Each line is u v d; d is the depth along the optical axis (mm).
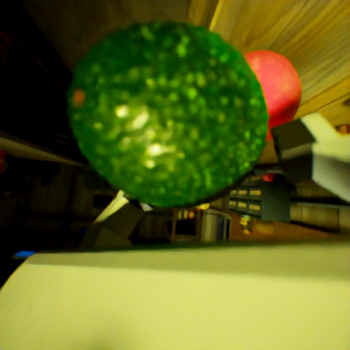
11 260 2906
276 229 782
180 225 2654
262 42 131
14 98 2083
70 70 1435
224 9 111
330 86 170
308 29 118
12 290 68
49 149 1122
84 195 3519
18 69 1168
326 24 113
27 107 2315
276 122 127
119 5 874
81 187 3525
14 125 879
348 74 153
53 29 1058
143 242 3631
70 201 3459
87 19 967
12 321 55
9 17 1012
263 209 678
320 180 53
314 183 612
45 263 67
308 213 658
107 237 76
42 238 3300
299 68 152
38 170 2949
